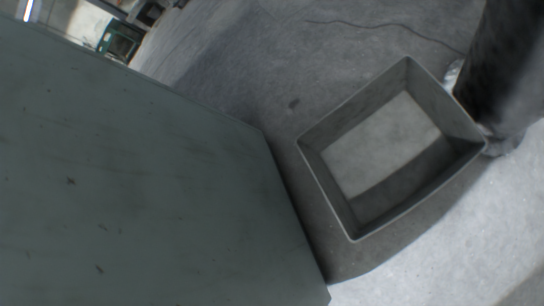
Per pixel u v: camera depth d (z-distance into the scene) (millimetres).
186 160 296
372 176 487
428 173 409
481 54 203
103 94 198
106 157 173
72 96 148
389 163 470
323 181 425
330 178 507
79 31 2123
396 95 489
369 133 515
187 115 356
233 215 320
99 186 150
